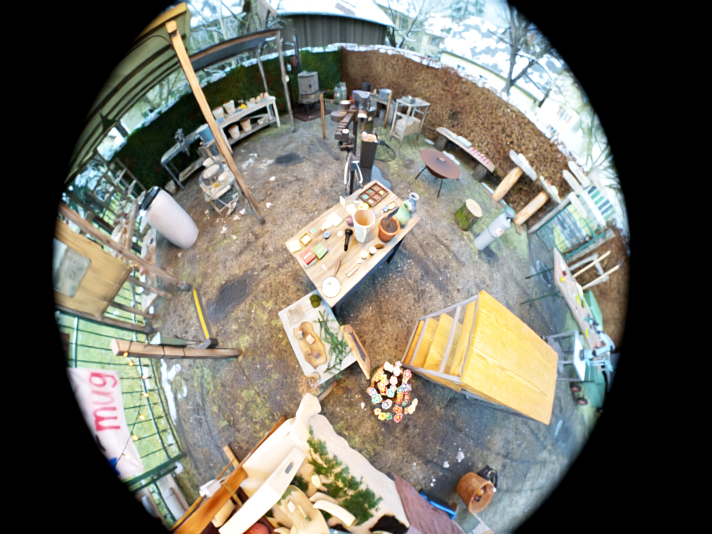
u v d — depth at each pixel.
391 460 1.055
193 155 2.748
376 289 1.751
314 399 0.816
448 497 0.771
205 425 1.082
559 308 1.537
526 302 1.513
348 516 0.380
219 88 2.109
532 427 0.893
